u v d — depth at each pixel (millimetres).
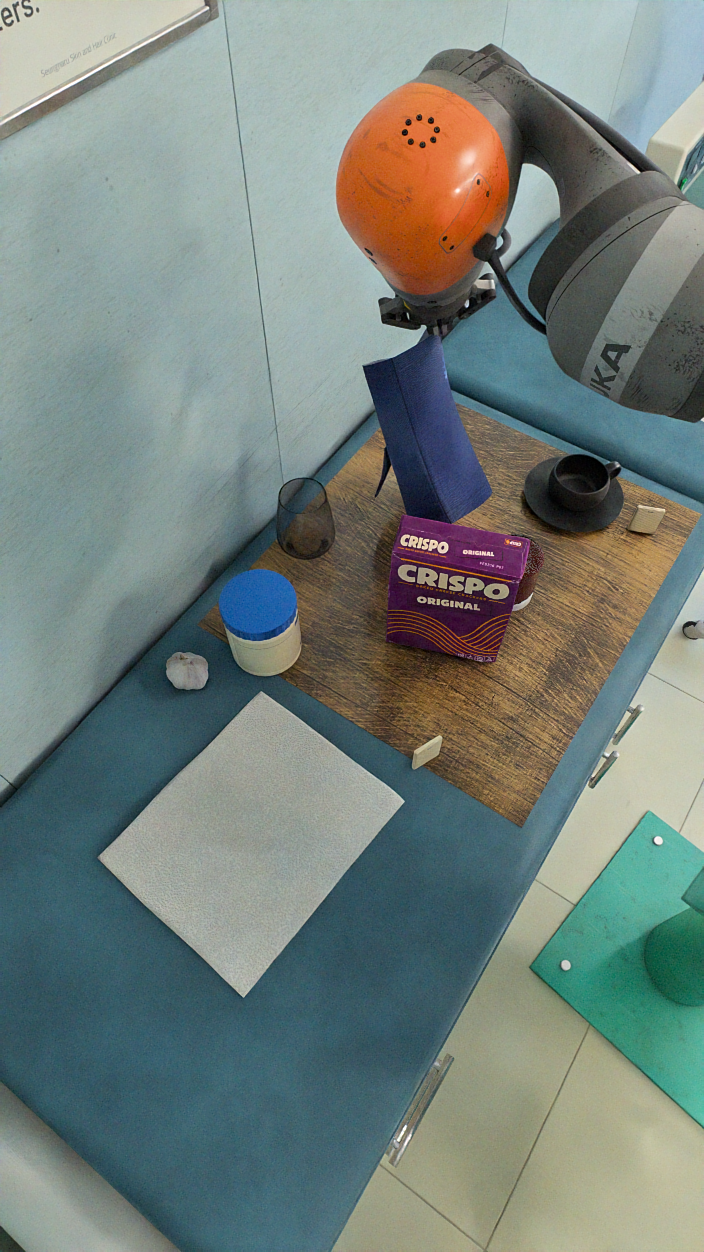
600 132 576
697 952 1293
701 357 508
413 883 929
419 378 924
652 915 1570
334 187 973
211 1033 845
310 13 792
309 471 1306
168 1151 789
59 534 858
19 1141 849
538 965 1521
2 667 887
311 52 821
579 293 523
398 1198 1337
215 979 874
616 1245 1303
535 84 546
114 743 1024
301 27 791
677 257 496
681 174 1587
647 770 1745
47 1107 813
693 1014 1475
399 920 907
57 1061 831
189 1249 754
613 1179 1351
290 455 1221
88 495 867
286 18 768
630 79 1690
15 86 570
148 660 1092
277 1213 763
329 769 994
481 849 951
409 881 930
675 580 1163
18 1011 857
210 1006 859
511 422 1336
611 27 1462
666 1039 1453
